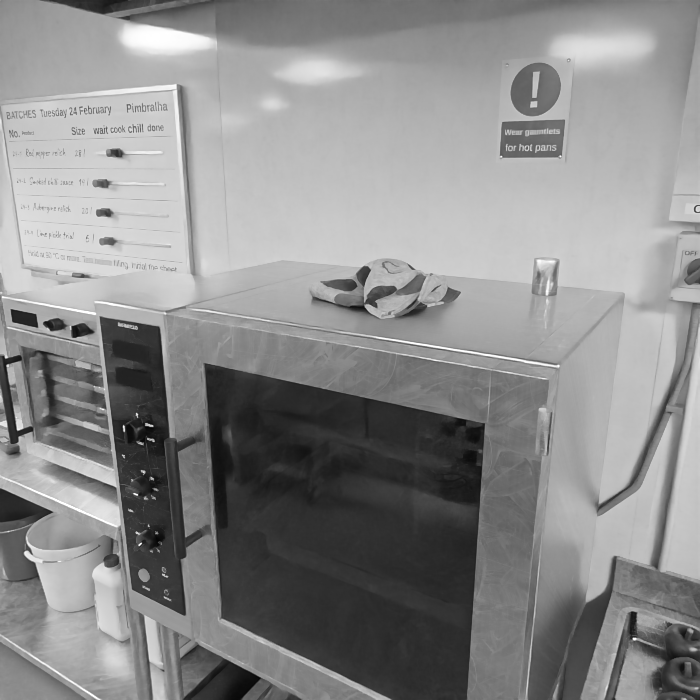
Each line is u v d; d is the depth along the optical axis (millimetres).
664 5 1158
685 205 1184
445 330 983
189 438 1145
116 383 1232
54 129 2112
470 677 957
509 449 825
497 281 1390
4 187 2373
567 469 984
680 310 1267
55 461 1650
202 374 1104
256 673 1231
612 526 1454
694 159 1158
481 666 936
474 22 1340
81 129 2042
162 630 1459
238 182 1780
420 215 1514
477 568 902
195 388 1117
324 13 1516
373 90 1498
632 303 1313
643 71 1201
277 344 991
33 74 2127
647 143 1227
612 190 1280
